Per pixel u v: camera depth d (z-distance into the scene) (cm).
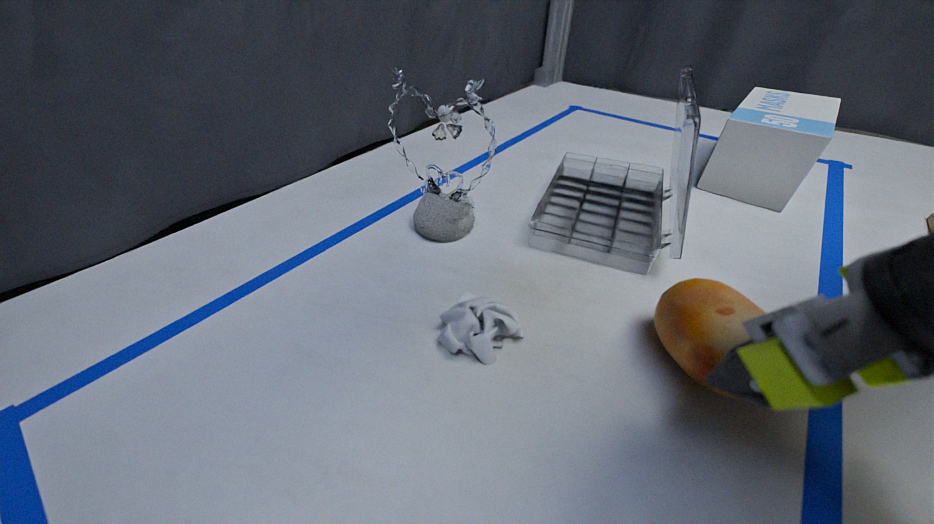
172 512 21.3
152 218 42.1
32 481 22.6
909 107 60.9
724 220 44.2
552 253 39.5
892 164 55.5
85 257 37.9
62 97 32.9
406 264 38.2
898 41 58.4
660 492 21.8
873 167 54.8
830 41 61.7
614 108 76.6
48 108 32.3
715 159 47.0
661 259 38.6
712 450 23.7
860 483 22.2
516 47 81.4
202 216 97.2
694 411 25.7
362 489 22.1
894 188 49.8
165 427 25.1
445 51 65.4
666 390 27.0
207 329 31.7
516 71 85.4
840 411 25.6
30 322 32.5
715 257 38.8
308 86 49.1
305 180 52.6
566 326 31.8
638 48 80.2
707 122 70.1
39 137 32.3
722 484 22.2
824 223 43.5
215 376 28.1
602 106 77.6
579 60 89.4
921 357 15.4
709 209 46.1
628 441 24.2
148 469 23.1
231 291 35.3
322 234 42.4
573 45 88.1
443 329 29.8
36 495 22.0
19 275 35.6
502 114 73.7
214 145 43.9
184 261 38.9
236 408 26.1
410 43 59.6
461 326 29.1
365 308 33.5
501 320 29.1
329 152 56.1
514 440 24.3
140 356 29.6
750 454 23.5
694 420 25.2
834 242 40.6
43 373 28.5
